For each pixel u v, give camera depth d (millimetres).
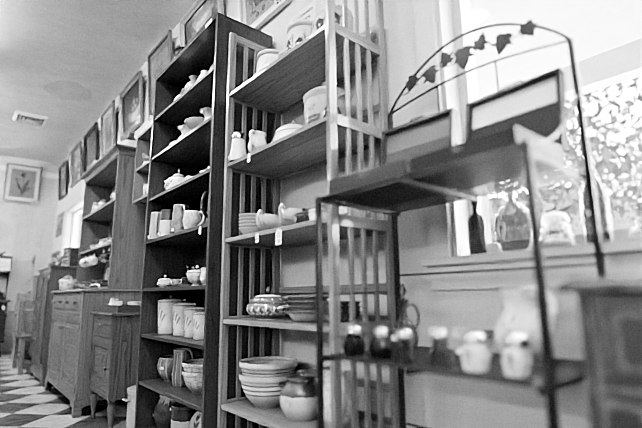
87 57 4064
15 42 3787
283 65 1728
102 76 4426
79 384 3012
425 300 1429
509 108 1151
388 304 1475
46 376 3871
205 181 2165
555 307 907
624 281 593
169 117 2646
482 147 899
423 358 1067
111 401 2643
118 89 4714
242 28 2204
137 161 3420
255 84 1881
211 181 1962
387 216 1526
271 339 2068
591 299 643
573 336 1078
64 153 6781
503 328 968
